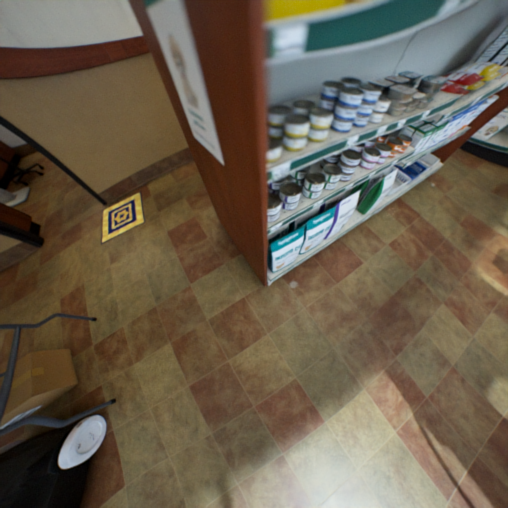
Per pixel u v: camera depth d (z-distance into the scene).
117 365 0.962
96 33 0.803
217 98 0.265
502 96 0.984
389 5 0.211
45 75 0.812
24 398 0.696
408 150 0.810
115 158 1.359
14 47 0.747
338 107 0.394
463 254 1.112
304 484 0.666
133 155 1.437
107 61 0.872
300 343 0.964
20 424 0.512
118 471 0.720
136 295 1.160
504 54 0.739
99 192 1.497
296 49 0.196
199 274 1.197
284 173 0.422
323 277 1.125
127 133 1.262
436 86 0.470
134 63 0.941
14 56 0.756
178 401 0.868
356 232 1.257
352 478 0.660
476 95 0.711
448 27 0.665
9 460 0.640
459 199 1.356
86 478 0.689
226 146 0.363
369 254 1.171
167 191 1.610
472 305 0.948
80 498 0.661
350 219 1.133
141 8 0.309
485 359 0.812
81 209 1.652
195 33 0.198
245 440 0.772
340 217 0.882
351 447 0.717
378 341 0.929
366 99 0.384
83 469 0.687
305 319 1.020
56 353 0.910
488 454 0.662
